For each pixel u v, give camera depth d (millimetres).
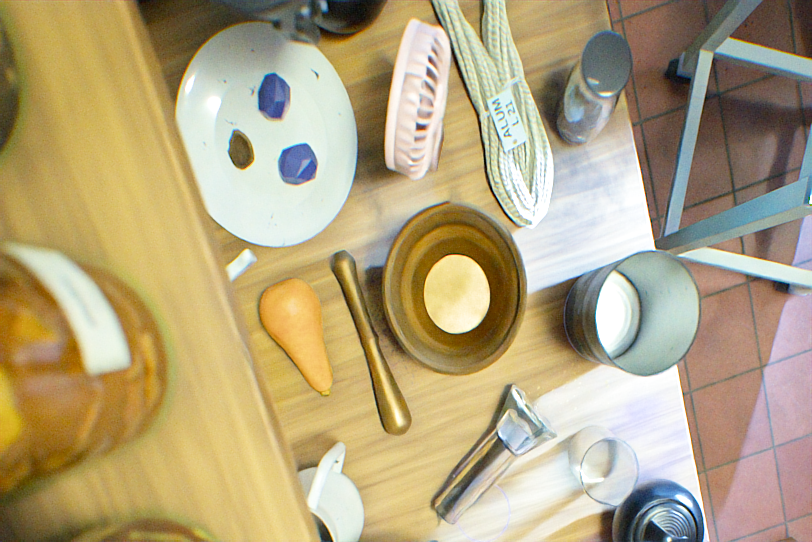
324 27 642
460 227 642
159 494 401
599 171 737
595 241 754
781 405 1695
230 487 403
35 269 277
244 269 730
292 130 703
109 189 360
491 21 676
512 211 723
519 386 787
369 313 757
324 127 703
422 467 803
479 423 794
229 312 380
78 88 348
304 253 738
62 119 351
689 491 767
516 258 627
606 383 793
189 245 369
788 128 1540
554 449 808
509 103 688
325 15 623
